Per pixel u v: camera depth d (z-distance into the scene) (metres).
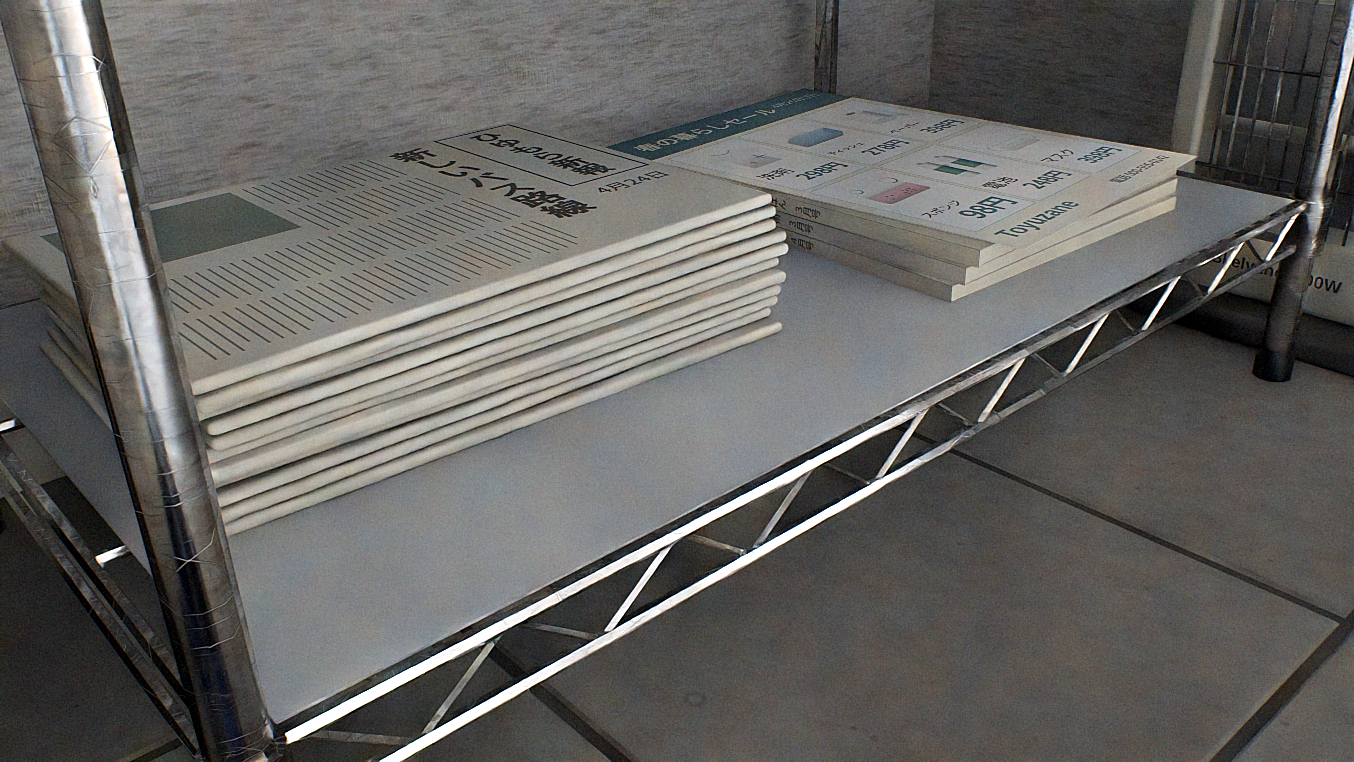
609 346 0.494
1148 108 0.975
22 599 0.582
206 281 0.454
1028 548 0.600
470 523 0.415
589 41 0.849
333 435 0.418
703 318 0.524
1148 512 0.627
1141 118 0.983
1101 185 0.657
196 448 0.273
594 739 0.488
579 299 0.476
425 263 0.466
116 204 0.243
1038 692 0.504
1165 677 0.511
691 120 0.940
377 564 0.394
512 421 0.472
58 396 0.513
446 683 0.519
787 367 0.521
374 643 0.357
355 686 0.518
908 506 0.638
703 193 0.539
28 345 0.563
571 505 0.424
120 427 0.264
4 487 0.499
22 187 0.631
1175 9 0.933
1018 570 0.583
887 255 0.610
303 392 0.407
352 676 0.344
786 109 0.832
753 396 0.497
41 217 0.642
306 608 0.373
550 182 0.561
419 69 0.766
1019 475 0.666
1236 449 0.683
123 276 0.248
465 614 0.368
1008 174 0.680
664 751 0.479
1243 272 0.682
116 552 0.413
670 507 0.421
